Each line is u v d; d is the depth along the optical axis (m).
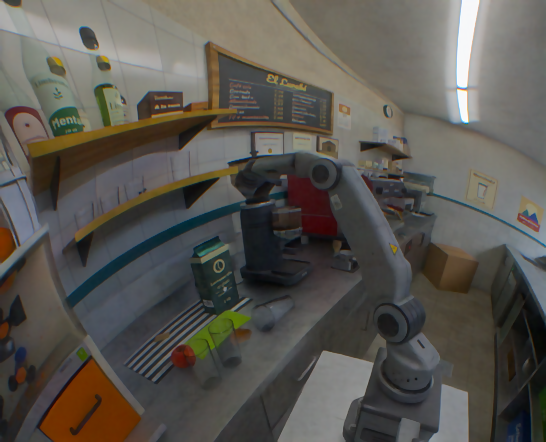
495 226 2.025
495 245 2.259
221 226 0.811
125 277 0.579
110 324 0.585
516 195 1.377
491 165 1.169
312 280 0.946
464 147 1.121
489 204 1.793
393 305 0.376
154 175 0.366
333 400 0.760
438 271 2.618
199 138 0.338
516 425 1.353
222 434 0.572
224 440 0.591
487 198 1.729
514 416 1.449
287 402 0.923
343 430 0.673
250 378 0.645
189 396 0.615
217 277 0.707
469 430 1.638
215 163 0.528
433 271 2.727
